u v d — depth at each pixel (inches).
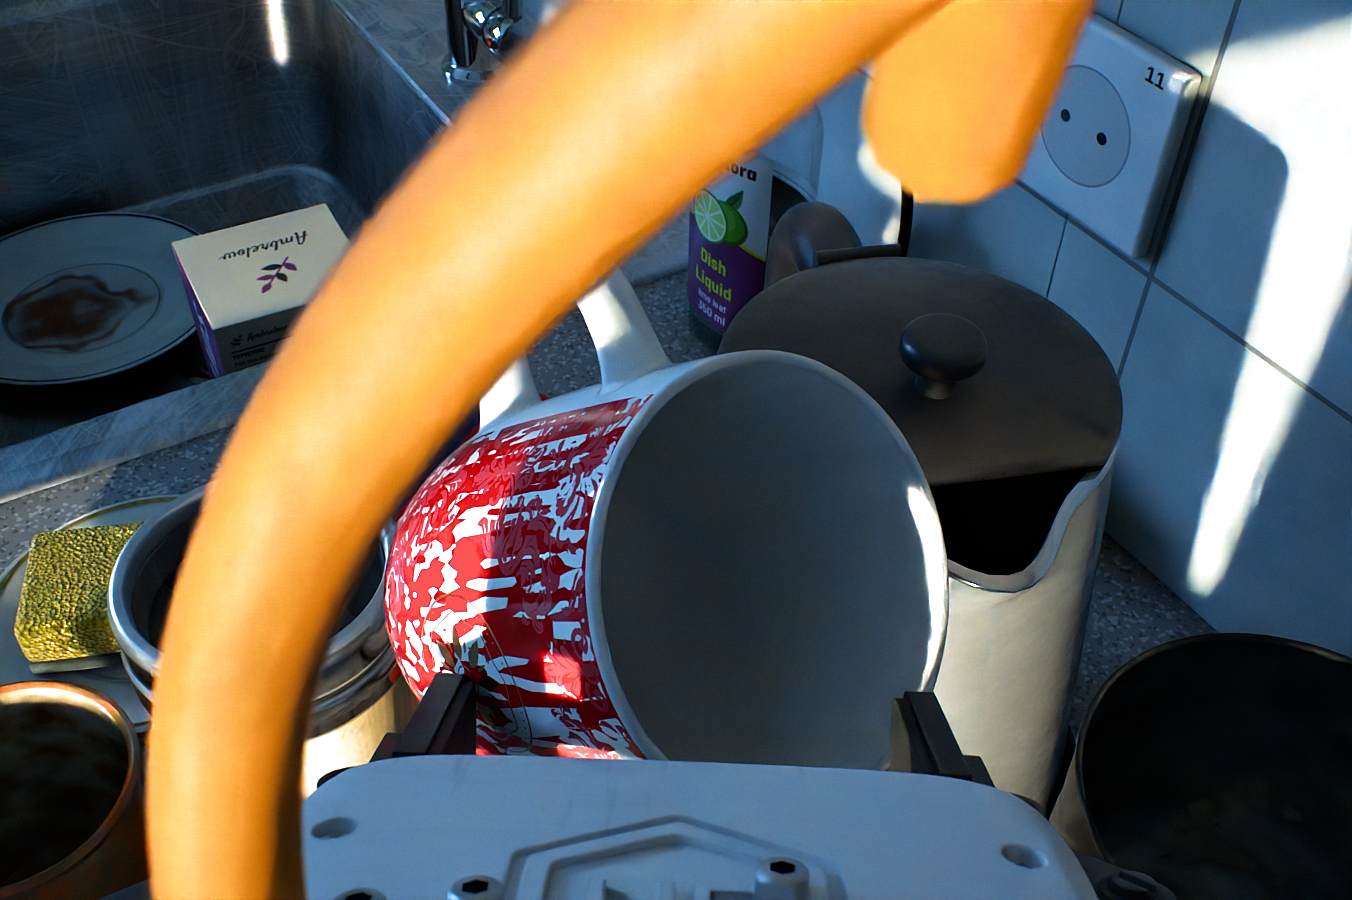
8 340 39.65
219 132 44.96
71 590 22.72
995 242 25.77
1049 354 16.12
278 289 31.71
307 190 45.90
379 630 15.90
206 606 2.19
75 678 22.93
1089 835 12.73
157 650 15.37
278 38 43.96
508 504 9.70
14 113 41.38
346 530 2.08
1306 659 14.24
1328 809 15.27
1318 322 20.10
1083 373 15.96
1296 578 22.24
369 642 15.80
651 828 6.61
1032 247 24.92
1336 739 14.68
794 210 19.57
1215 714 15.14
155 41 42.31
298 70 44.57
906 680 10.60
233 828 2.46
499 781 7.11
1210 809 16.32
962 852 6.55
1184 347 22.57
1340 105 18.54
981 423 15.26
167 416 27.86
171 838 2.48
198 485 26.60
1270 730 15.11
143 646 15.40
